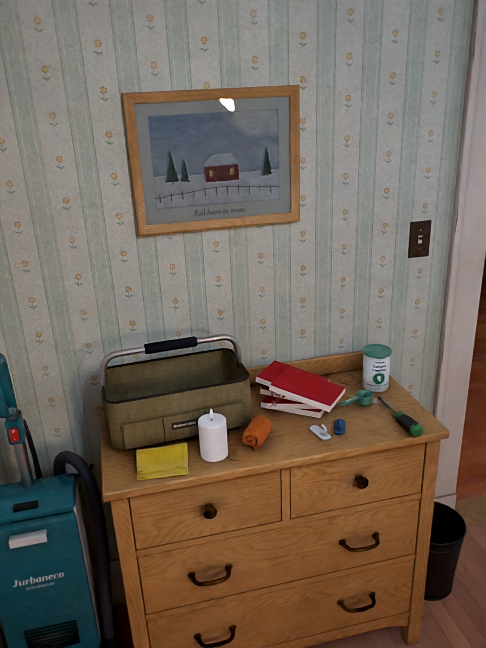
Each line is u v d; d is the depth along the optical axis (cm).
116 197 152.4
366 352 168.4
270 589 159.3
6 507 147.5
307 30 148.3
